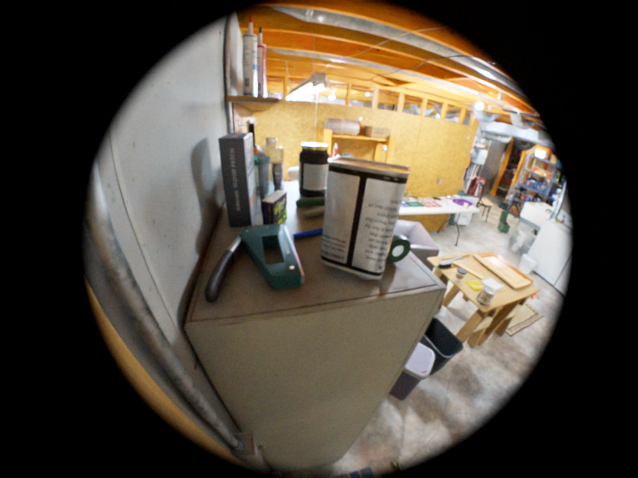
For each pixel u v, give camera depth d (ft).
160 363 0.568
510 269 6.315
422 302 1.187
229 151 1.325
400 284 1.187
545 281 9.886
